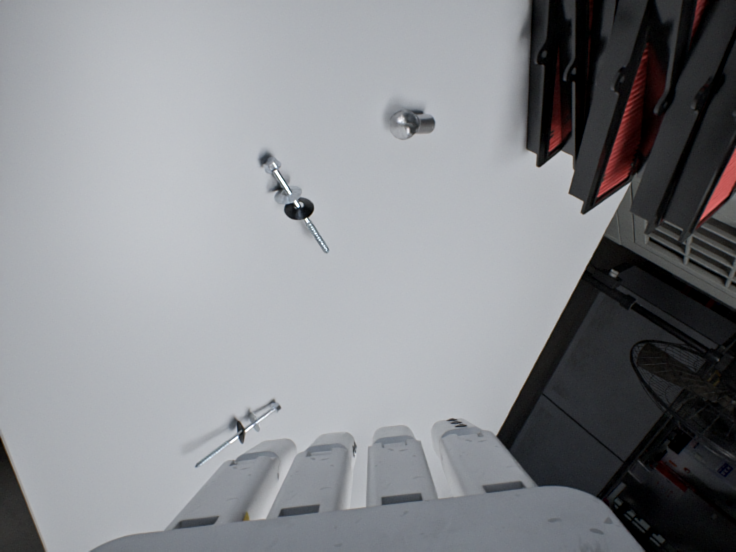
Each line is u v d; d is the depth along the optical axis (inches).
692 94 13.98
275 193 14.19
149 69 10.32
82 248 11.55
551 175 24.16
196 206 12.82
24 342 11.94
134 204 11.74
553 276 32.14
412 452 4.76
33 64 9.06
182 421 17.19
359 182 16.08
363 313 20.54
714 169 14.07
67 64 9.38
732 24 12.00
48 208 10.59
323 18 12.11
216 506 4.00
